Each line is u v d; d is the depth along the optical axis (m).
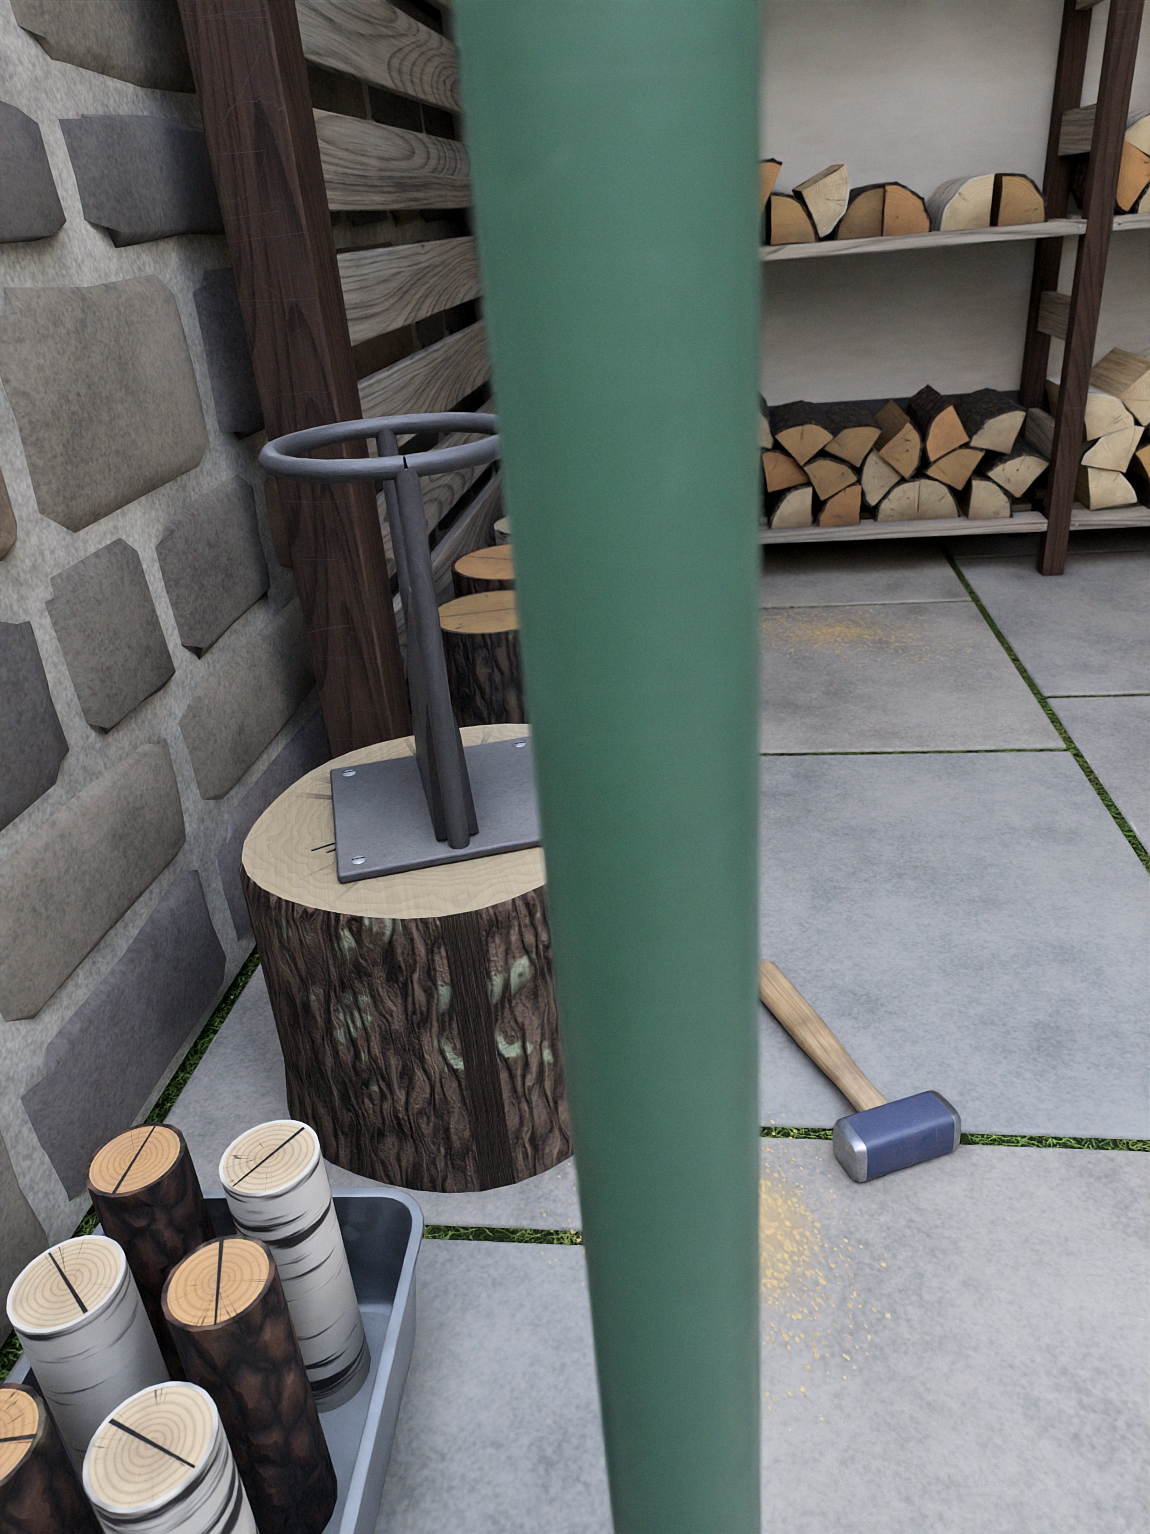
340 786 0.951
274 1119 0.972
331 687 1.232
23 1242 0.802
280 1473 0.620
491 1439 0.704
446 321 2.095
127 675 0.943
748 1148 0.238
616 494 0.165
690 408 0.161
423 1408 0.726
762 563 2.352
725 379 0.163
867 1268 0.794
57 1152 0.855
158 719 1.015
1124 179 1.863
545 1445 0.698
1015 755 1.481
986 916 1.162
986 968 1.085
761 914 1.195
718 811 0.195
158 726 1.015
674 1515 0.285
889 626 1.955
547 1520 0.659
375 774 0.967
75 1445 0.611
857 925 1.164
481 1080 0.842
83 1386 0.588
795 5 2.036
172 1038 1.016
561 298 0.155
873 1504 0.654
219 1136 0.959
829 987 1.076
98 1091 0.900
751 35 0.150
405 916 0.779
